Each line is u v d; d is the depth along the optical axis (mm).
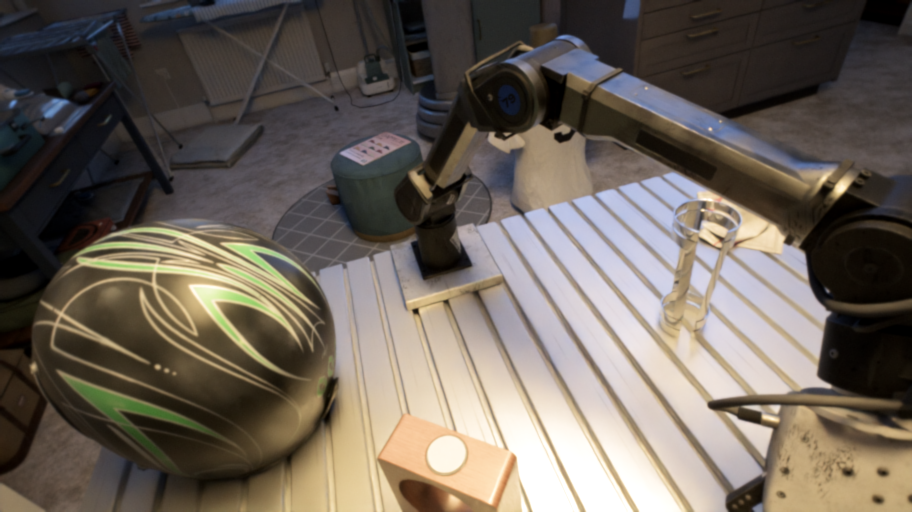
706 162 318
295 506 488
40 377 425
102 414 396
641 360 572
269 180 3040
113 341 384
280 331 439
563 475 489
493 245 789
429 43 2789
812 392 345
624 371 563
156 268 411
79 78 3623
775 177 294
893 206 261
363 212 2200
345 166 2138
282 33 3812
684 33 2342
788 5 2444
